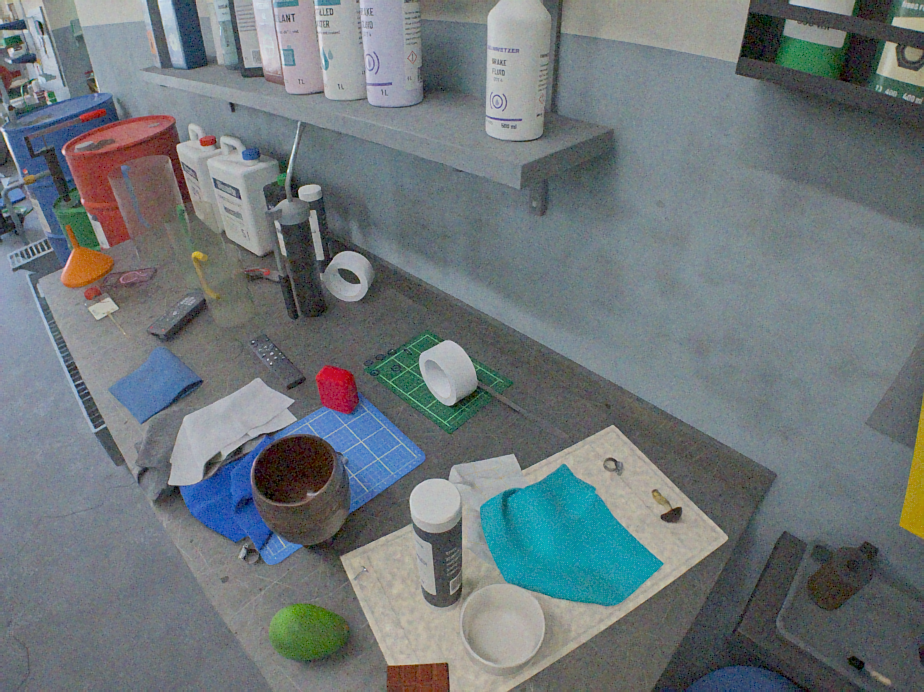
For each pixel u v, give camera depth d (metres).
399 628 0.616
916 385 0.516
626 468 0.807
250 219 1.279
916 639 0.578
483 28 0.716
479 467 0.818
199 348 1.059
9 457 1.887
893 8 0.339
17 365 2.359
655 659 0.579
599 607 0.633
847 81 0.435
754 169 0.553
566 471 0.793
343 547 0.710
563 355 0.942
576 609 0.632
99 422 1.715
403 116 0.684
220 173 1.265
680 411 0.807
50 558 1.549
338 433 0.873
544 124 0.650
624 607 0.631
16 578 1.474
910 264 0.471
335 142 1.129
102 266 1.308
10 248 3.449
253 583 0.663
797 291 0.583
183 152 1.383
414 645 0.599
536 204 0.800
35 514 1.682
